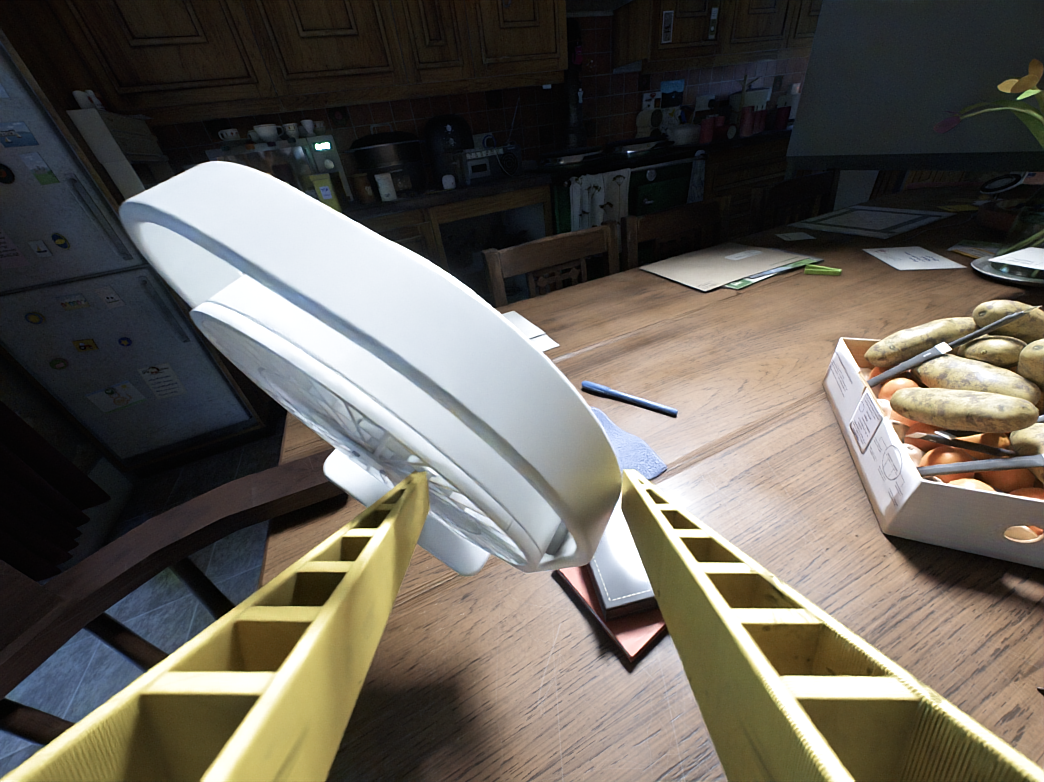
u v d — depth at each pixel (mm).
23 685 1016
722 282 839
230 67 1471
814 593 303
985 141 1658
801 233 1090
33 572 1056
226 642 59
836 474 394
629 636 284
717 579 71
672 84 2585
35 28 1130
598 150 2019
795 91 2995
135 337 1406
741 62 2412
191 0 1355
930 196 1257
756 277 843
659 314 763
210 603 429
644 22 2070
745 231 2668
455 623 317
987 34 1563
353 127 1980
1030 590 286
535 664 286
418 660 298
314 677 55
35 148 1102
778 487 389
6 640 307
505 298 949
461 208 1799
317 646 56
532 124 2334
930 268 782
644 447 443
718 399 519
